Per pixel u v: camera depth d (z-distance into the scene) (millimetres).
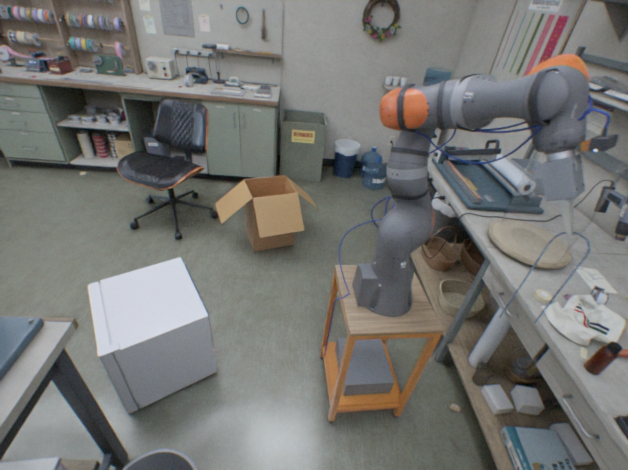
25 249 2465
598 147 675
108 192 3194
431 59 3503
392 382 1642
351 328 1281
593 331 1112
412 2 3197
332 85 3614
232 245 2747
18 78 2868
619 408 949
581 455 1466
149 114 3611
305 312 2258
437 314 2099
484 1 3084
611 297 1334
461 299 2221
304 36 3326
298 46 3377
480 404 1650
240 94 3107
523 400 1610
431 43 3413
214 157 3399
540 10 2345
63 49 3290
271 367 1909
